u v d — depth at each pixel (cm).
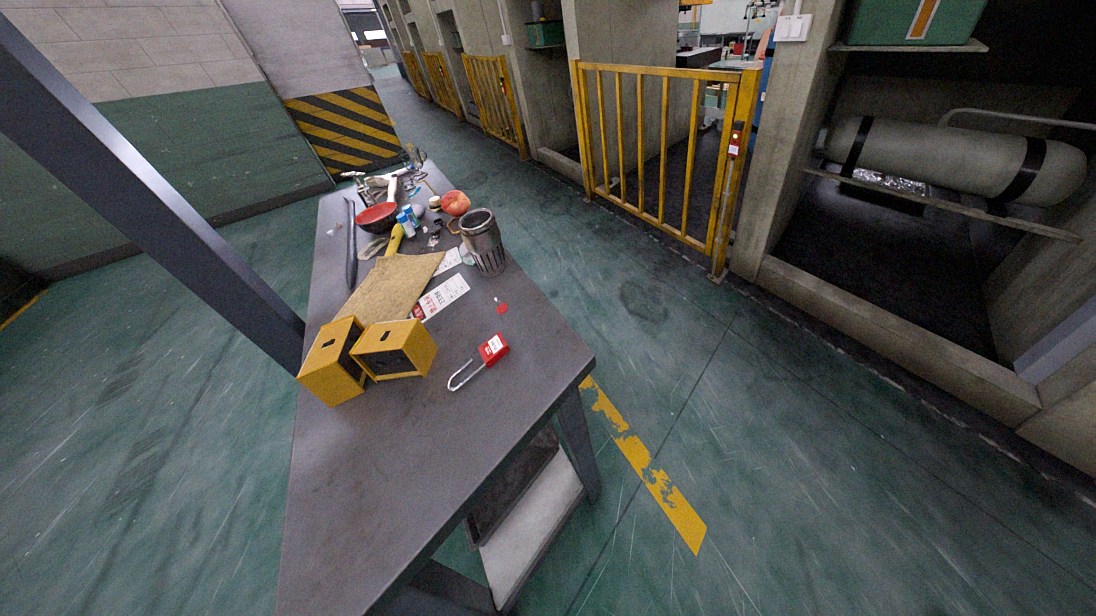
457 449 40.5
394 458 40.1
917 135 120.4
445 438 41.7
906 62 141.7
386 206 92.6
